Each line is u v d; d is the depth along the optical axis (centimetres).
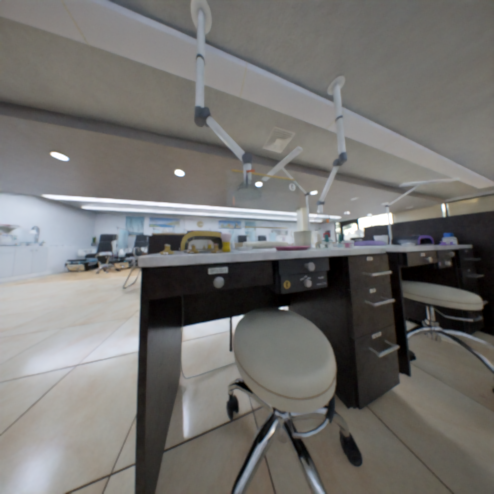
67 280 276.2
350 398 50.5
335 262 56.9
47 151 163.2
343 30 82.8
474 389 58.2
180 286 32.0
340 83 110.4
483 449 40.9
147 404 31.0
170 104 125.9
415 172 255.1
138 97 119.0
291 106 125.5
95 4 68.9
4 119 120.4
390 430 46.3
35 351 84.5
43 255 329.8
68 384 63.7
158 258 30.4
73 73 100.4
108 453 41.9
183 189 285.5
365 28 82.0
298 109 128.4
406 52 92.6
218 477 37.4
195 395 58.7
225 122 146.1
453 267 90.0
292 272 42.9
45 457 40.9
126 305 151.7
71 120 132.5
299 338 37.7
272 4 73.2
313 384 26.7
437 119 144.4
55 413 52.2
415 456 40.2
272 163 209.7
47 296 183.8
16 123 124.9
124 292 196.1
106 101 121.3
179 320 64.9
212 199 350.7
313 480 28.1
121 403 55.8
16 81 103.3
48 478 37.0
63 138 144.7
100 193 295.2
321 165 229.7
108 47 84.7
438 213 434.8
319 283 46.9
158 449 37.2
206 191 298.6
